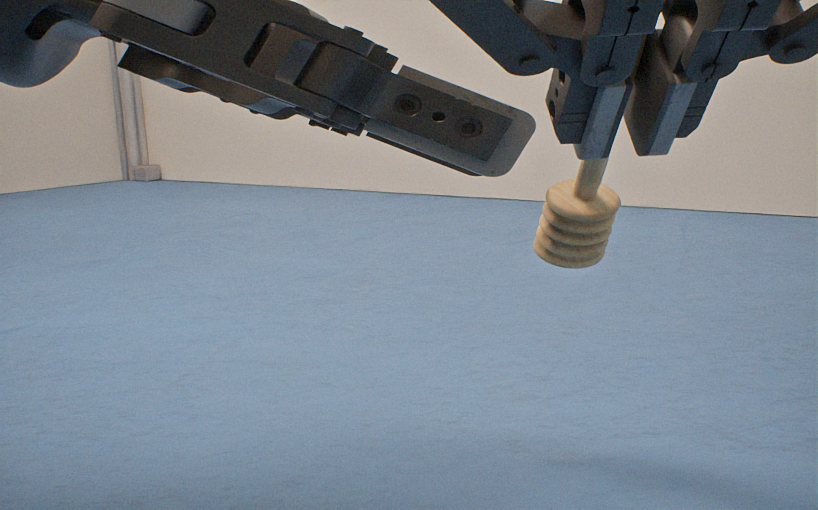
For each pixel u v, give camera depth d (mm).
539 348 607
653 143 373
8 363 620
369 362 594
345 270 836
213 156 1404
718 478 422
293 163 1327
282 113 425
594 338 622
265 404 531
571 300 713
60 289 810
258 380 570
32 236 1052
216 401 539
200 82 374
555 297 723
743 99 999
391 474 439
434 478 433
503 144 369
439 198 1191
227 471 449
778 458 439
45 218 1165
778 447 450
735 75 999
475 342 624
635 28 319
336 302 734
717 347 595
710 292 719
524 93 1128
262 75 340
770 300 691
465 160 369
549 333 637
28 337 675
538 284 762
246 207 1184
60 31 389
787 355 575
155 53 381
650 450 453
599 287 746
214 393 551
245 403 534
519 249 890
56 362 618
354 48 342
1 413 533
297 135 1316
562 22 338
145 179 1453
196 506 416
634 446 458
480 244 918
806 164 976
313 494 423
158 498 425
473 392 536
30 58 380
